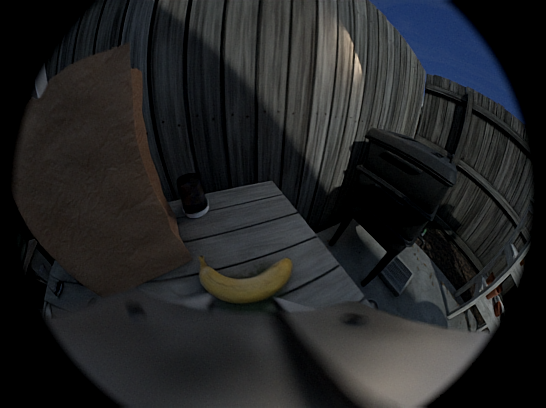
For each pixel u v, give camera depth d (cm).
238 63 33.2
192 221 33.7
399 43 39.4
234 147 49.3
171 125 35.8
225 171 52.8
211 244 29.0
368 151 54.9
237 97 39.9
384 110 68.0
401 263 72.3
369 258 83.0
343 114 59.0
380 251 86.6
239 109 42.4
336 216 109.8
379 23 29.7
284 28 29.3
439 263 65.2
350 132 67.1
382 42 38.4
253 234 32.1
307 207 85.7
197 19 18.7
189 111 36.1
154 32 15.4
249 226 34.4
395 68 51.4
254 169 57.7
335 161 74.2
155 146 36.6
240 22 24.2
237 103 41.0
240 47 30.0
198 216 34.7
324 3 22.8
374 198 57.0
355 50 40.3
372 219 59.2
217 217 35.6
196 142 42.4
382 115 69.7
